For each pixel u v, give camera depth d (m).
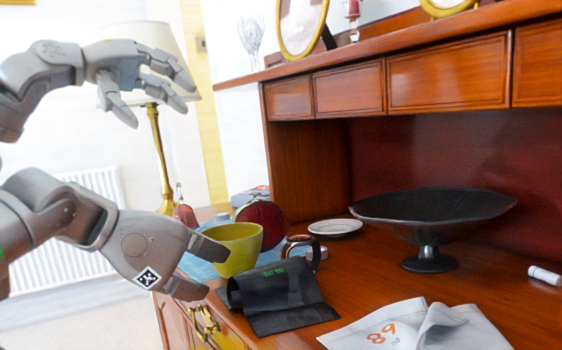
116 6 2.510
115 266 0.510
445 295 0.613
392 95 0.627
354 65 0.683
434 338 0.493
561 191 0.656
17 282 2.525
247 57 1.577
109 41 0.689
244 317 0.604
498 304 0.572
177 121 2.725
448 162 0.828
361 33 0.941
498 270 0.680
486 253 0.756
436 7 0.601
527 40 0.445
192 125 2.770
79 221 0.465
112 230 0.487
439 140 0.835
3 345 2.427
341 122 1.066
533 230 0.710
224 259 0.630
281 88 0.895
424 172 0.887
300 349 0.510
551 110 0.642
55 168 2.556
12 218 0.388
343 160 1.093
